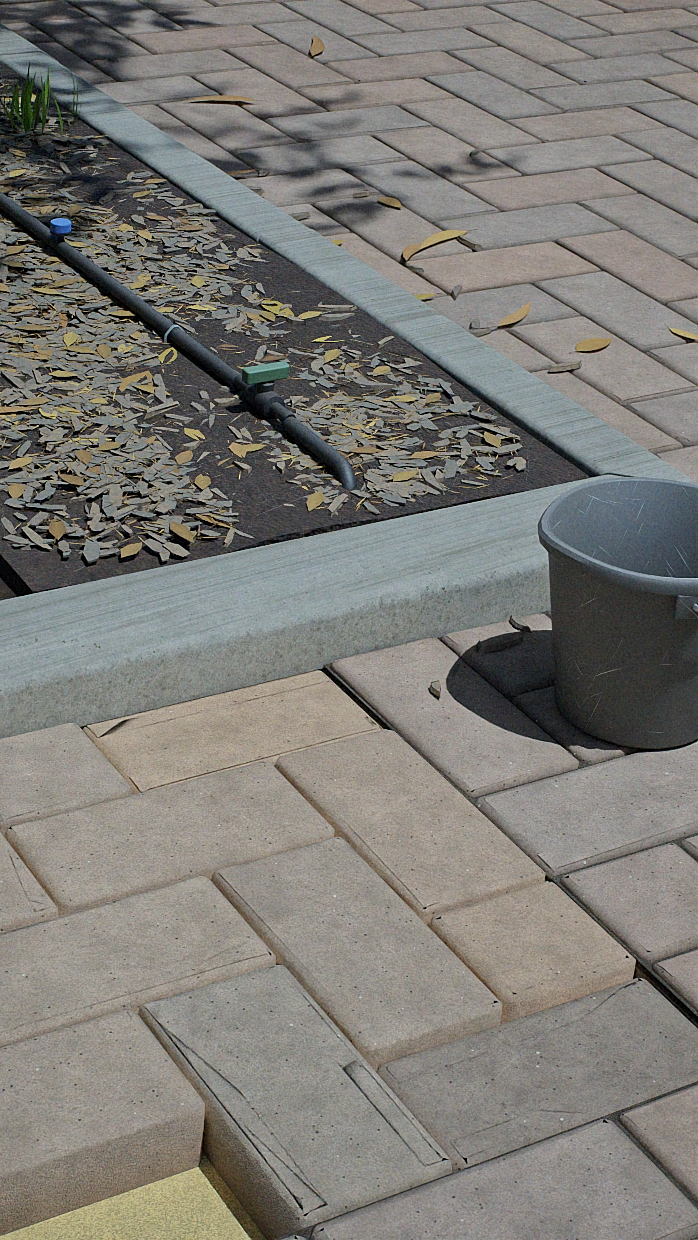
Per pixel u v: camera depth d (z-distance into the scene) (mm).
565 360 2562
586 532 1895
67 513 2027
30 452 2130
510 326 2645
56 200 2740
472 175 3118
